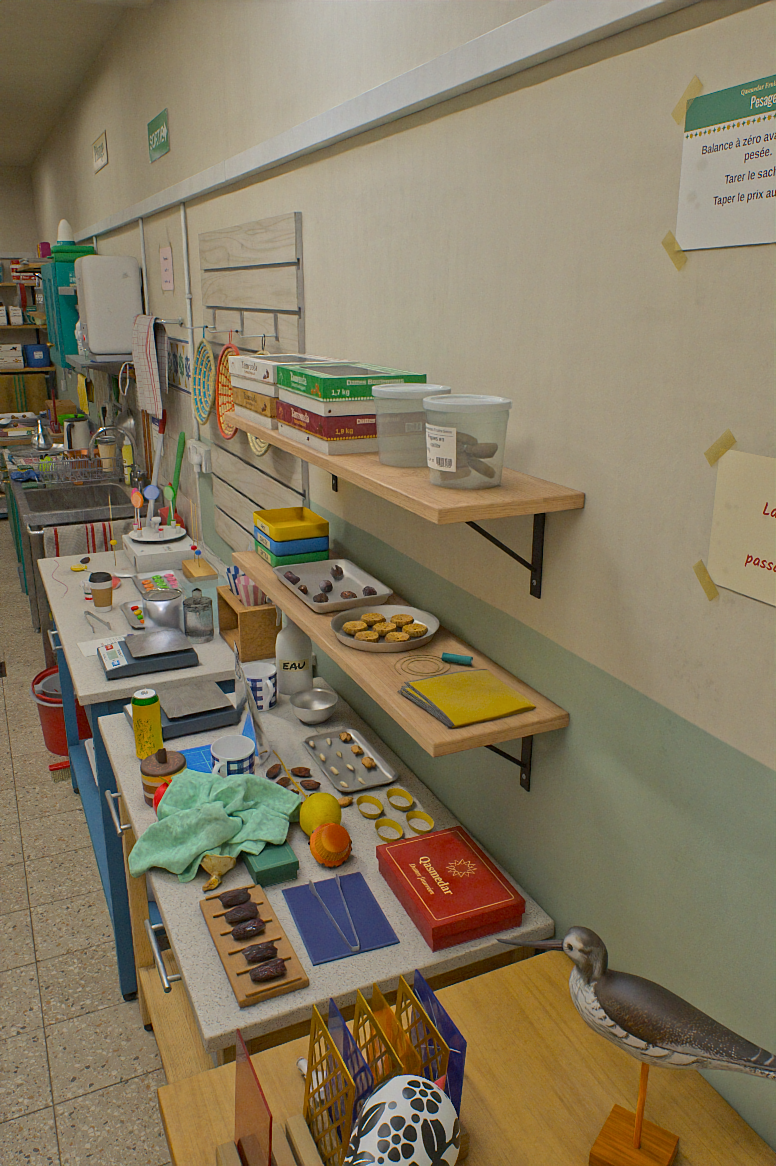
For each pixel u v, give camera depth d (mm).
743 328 907
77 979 2426
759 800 966
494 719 1251
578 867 1304
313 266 1960
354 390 1428
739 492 934
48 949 2537
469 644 1524
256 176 2237
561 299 1172
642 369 1049
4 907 2709
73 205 5459
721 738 1006
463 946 1318
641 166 1009
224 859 1450
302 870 1491
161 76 3011
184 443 3365
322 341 1967
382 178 1602
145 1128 1995
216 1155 970
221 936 1318
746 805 984
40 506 4191
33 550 3757
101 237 4622
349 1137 900
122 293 3646
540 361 1232
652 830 1138
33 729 3810
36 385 7836
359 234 1721
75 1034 2247
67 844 3018
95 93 4241
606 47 1036
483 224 1320
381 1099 812
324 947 1311
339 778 1771
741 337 910
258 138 2187
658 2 907
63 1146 1953
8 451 5156
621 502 1113
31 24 3581
